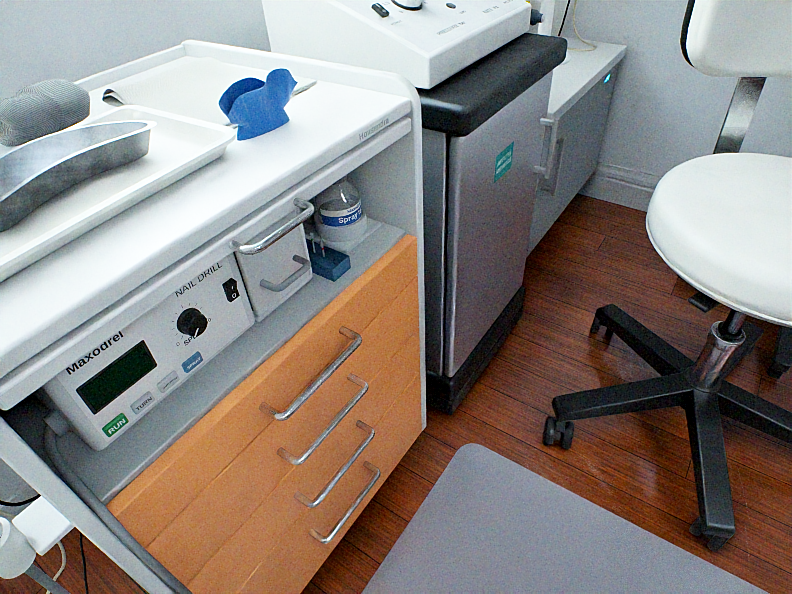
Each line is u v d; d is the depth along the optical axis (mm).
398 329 759
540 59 805
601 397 1022
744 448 1041
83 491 411
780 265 637
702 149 1517
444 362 1036
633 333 1142
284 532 685
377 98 581
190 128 507
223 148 478
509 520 959
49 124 533
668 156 1587
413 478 1035
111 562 930
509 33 831
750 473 999
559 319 1355
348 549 933
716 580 855
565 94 1175
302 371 584
